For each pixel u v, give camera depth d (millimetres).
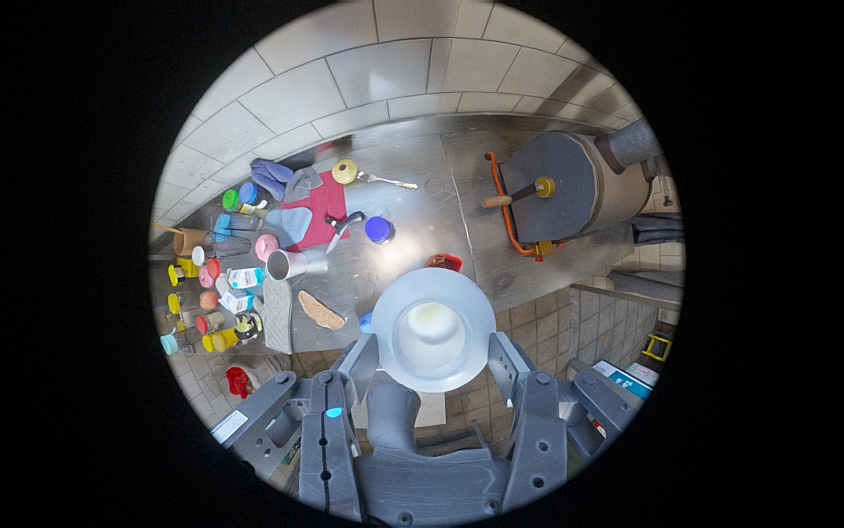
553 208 330
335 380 56
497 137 517
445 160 514
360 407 623
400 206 514
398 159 508
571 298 1489
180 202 318
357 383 67
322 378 55
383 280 521
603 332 1545
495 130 514
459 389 1478
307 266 506
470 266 530
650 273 598
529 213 421
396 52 210
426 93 336
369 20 139
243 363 920
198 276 485
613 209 240
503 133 517
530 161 354
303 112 290
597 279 1122
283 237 496
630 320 1576
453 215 522
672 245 476
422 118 417
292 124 311
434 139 509
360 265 517
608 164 203
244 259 497
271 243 472
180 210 349
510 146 520
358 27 146
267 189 441
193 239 393
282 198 492
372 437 420
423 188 515
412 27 163
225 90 147
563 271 547
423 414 636
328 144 424
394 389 591
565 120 434
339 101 298
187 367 593
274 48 129
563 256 545
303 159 447
